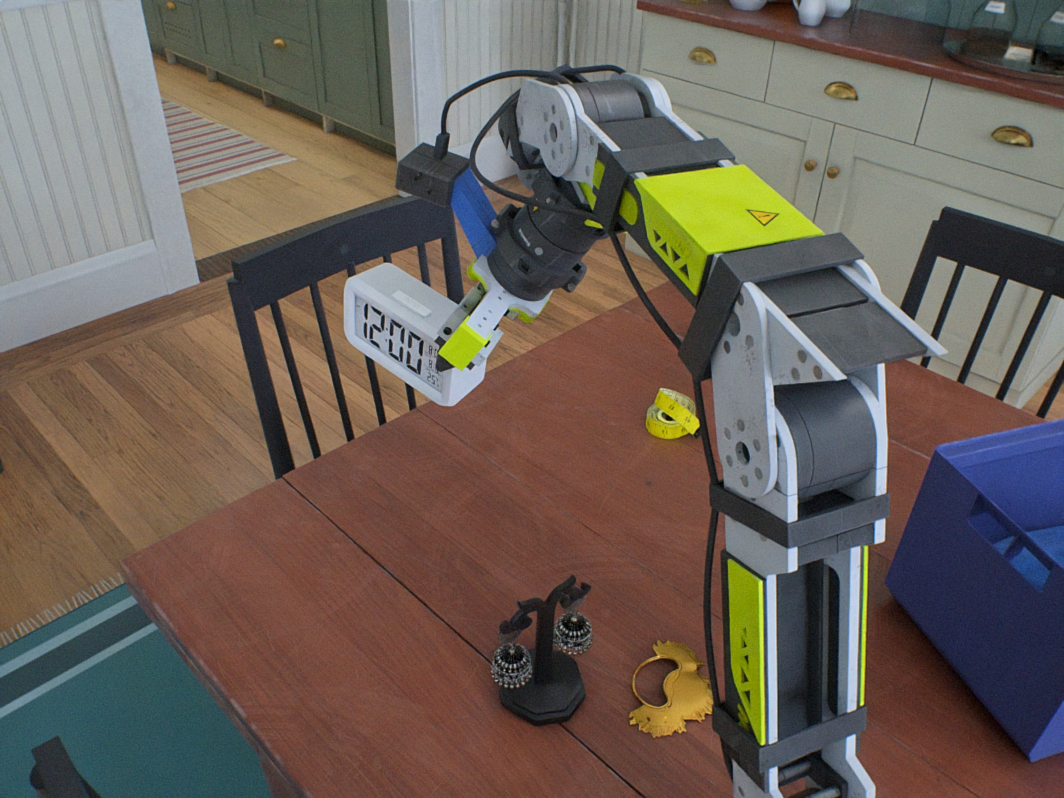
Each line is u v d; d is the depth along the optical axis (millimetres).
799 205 2604
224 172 3729
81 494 2074
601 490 1000
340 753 724
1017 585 693
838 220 2534
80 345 2607
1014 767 724
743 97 2594
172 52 5010
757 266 399
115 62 2434
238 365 2537
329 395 2425
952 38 2393
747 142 2647
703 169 485
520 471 1024
